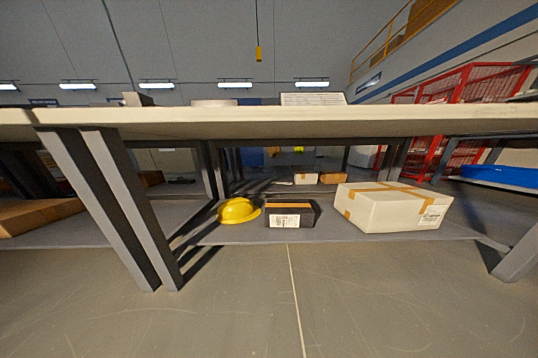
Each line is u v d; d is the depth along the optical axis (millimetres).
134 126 317
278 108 260
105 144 316
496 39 1730
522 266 516
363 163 3194
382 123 323
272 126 348
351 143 955
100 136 309
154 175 1509
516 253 528
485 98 1606
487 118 276
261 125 328
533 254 493
